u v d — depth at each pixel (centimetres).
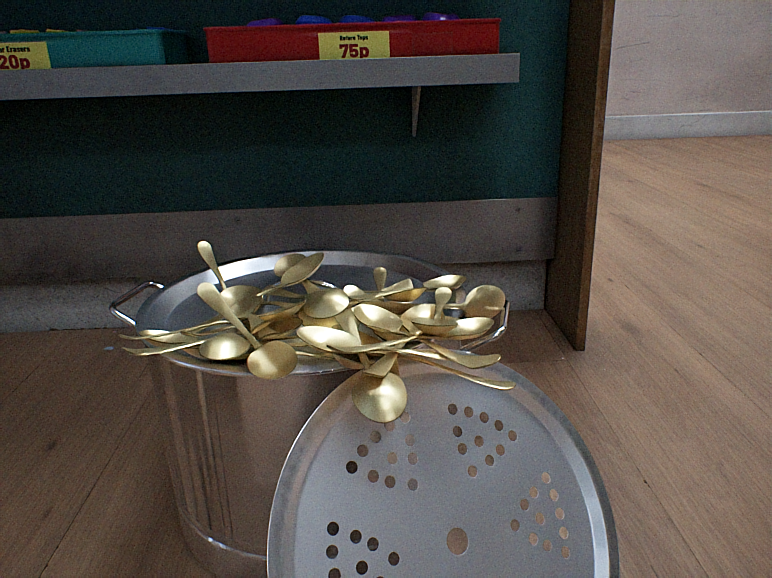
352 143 95.0
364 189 97.5
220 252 99.9
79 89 77.6
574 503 49.9
